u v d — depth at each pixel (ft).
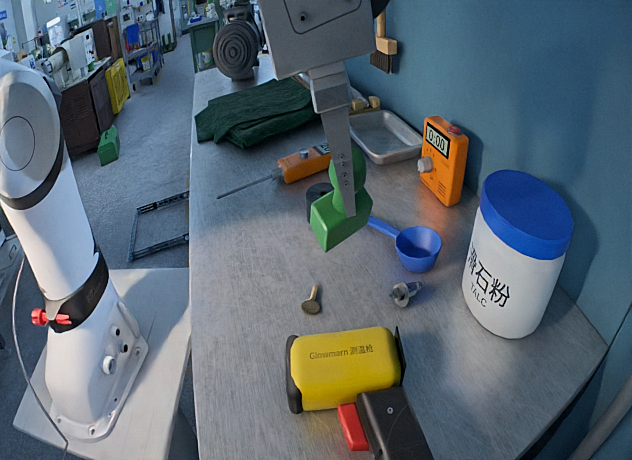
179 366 1.505
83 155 10.407
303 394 0.806
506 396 0.816
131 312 1.759
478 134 1.462
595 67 0.748
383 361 0.821
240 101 2.454
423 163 1.528
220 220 1.556
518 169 1.239
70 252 1.158
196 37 11.659
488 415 0.789
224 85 3.255
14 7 19.003
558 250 0.763
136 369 1.461
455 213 1.472
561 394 0.766
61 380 1.138
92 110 9.544
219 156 2.052
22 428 1.132
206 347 1.048
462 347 0.968
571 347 0.871
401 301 1.107
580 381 0.773
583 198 0.910
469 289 1.047
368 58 2.449
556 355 0.867
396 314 1.097
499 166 1.357
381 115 2.189
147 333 1.650
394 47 1.910
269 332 1.085
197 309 1.168
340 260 1.310
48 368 1.161
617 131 0.712
